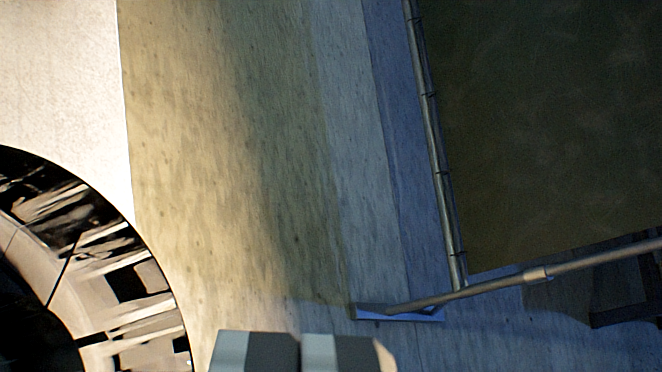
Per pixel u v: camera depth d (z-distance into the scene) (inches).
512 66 85.30
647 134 76.71
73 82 29.16
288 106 88.40
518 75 84.81
